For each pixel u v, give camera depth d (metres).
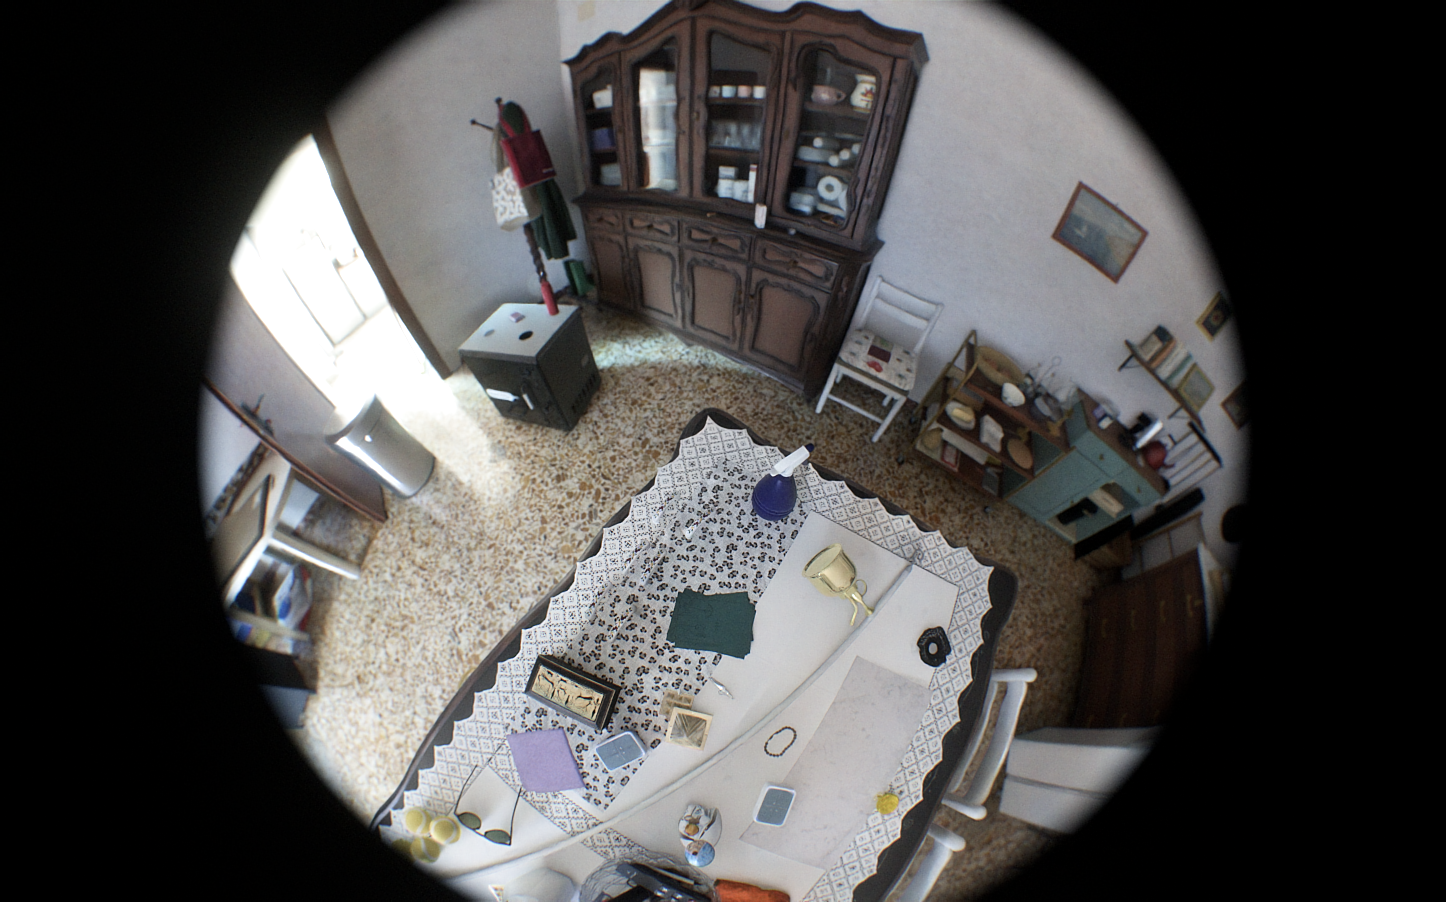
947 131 0.810
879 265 1.510
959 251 1.194
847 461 1.776
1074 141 0.476
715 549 0.676
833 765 0.415
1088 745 0.412
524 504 1.516
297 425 0.799
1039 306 1.092
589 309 2.548
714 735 0.457
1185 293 0.447
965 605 0.599
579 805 0.341
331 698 0.644
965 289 1.307
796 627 0.586
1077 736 0.523
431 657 0.989
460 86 0.830
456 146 1.120
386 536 1.287
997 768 0.358
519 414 1.705
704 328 2.022
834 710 0.483
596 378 1.908
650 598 0.607
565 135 1.687
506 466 1.636
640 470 1.679
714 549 0.676
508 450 1.698
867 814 0.341
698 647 0.553
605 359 2.168
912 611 0.600
